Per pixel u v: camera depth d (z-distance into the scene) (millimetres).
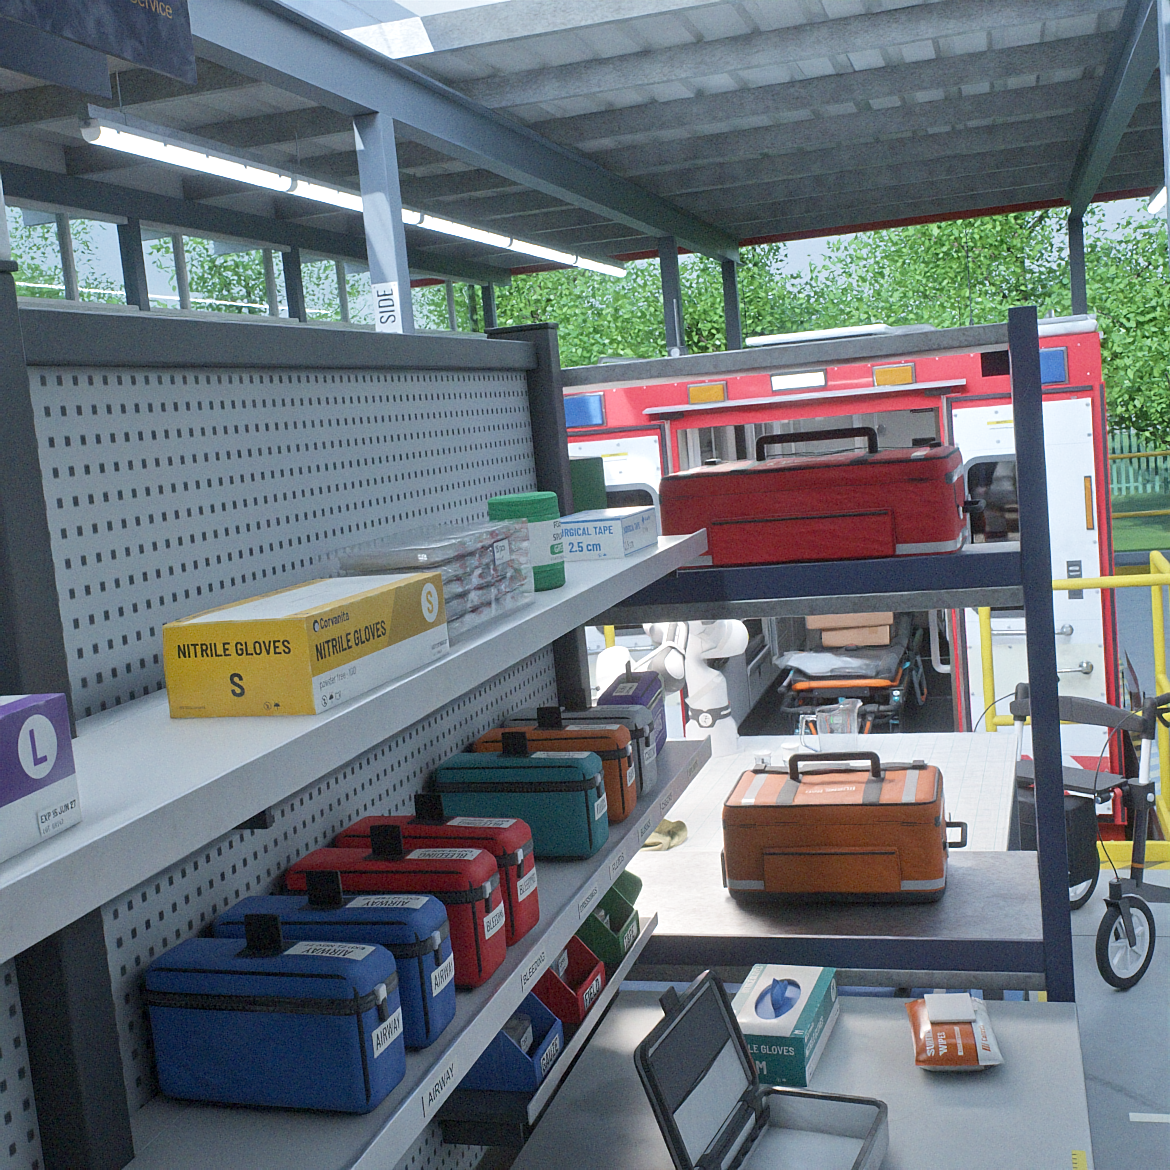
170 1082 1131
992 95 8247
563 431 2196
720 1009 1824
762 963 2281
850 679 6987
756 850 2534
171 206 8324
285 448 1437
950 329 2068
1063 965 2147
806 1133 1787
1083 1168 1675
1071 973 2145
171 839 781
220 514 1312
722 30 6316
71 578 1101
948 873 2634
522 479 2126
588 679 2250
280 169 6640
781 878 2511
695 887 2687
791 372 6113
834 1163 1711
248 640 1036
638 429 6319
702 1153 1657
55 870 687
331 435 1536
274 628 1028
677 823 3403
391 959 1116
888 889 2465
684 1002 1719
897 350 2093
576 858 1666
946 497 2299
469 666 1215
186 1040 1120
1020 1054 1971
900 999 2184
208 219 8706
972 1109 1835
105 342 1124
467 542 1383
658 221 10279
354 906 1211
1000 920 2383
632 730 1879
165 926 1194
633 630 6398
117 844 735
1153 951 4298
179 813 790
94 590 1127
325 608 1054
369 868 1325
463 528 1480
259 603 1132
